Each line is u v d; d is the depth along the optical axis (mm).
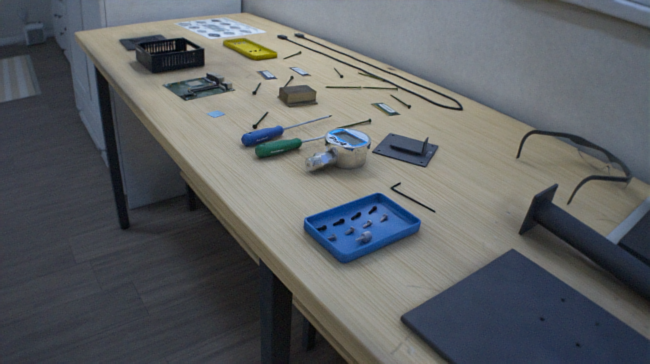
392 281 506
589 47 807
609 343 418
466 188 698
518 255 543
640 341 419
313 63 1218
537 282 501
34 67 3703
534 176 751
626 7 693
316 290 486
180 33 1448
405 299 482
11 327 1326
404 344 428
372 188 677
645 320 460
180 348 1361
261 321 765
